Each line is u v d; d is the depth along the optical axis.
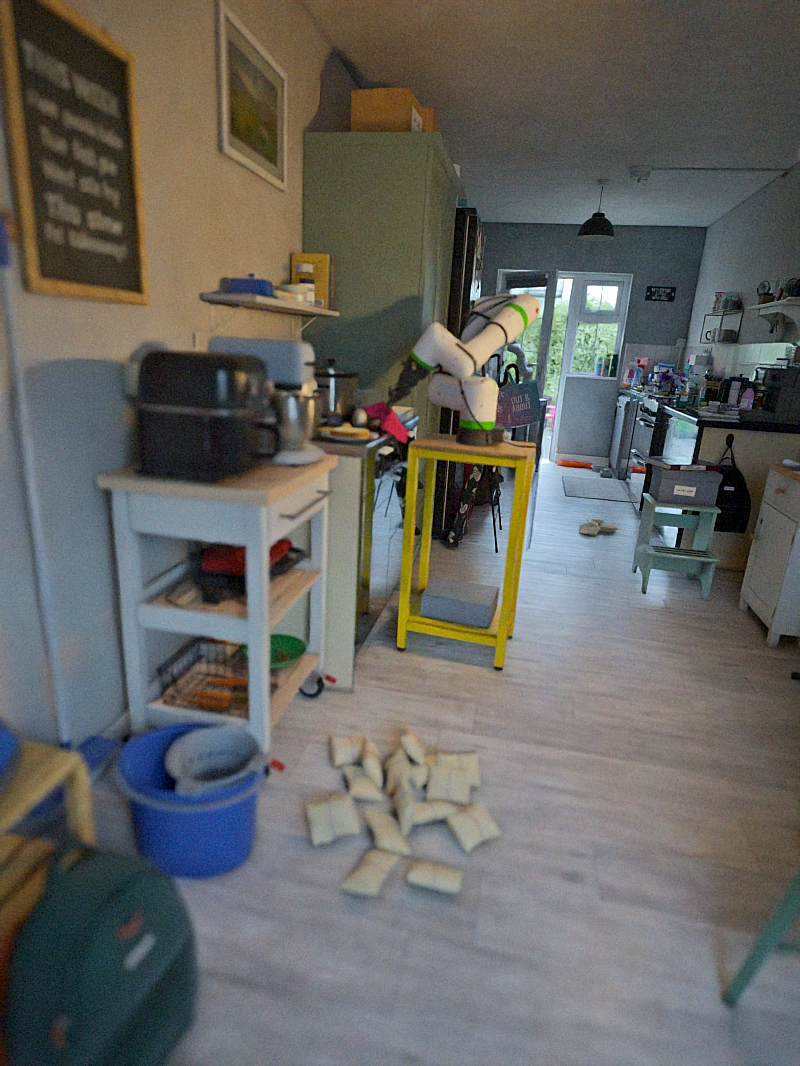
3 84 1.224
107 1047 0.977
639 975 1.297
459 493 4.409
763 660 2.716
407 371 2.310
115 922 0.974
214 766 1.567
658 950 1.355
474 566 3.678
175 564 2.081
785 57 2.776
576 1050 1.150
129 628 1.689
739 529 3.654
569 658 2.632
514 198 5.626
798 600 2.766
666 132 3.775
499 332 2.315
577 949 1.346
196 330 2.043
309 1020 1.175
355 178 2.726
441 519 4.067
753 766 1.995
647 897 1.486
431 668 2.484
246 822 1.478
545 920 1.410
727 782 1.911
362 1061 1.113
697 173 4.560
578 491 5.834
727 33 2.602
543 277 6.382
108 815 1.640
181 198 1.875
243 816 1.460
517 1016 1.203
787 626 2.808
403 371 2.325
